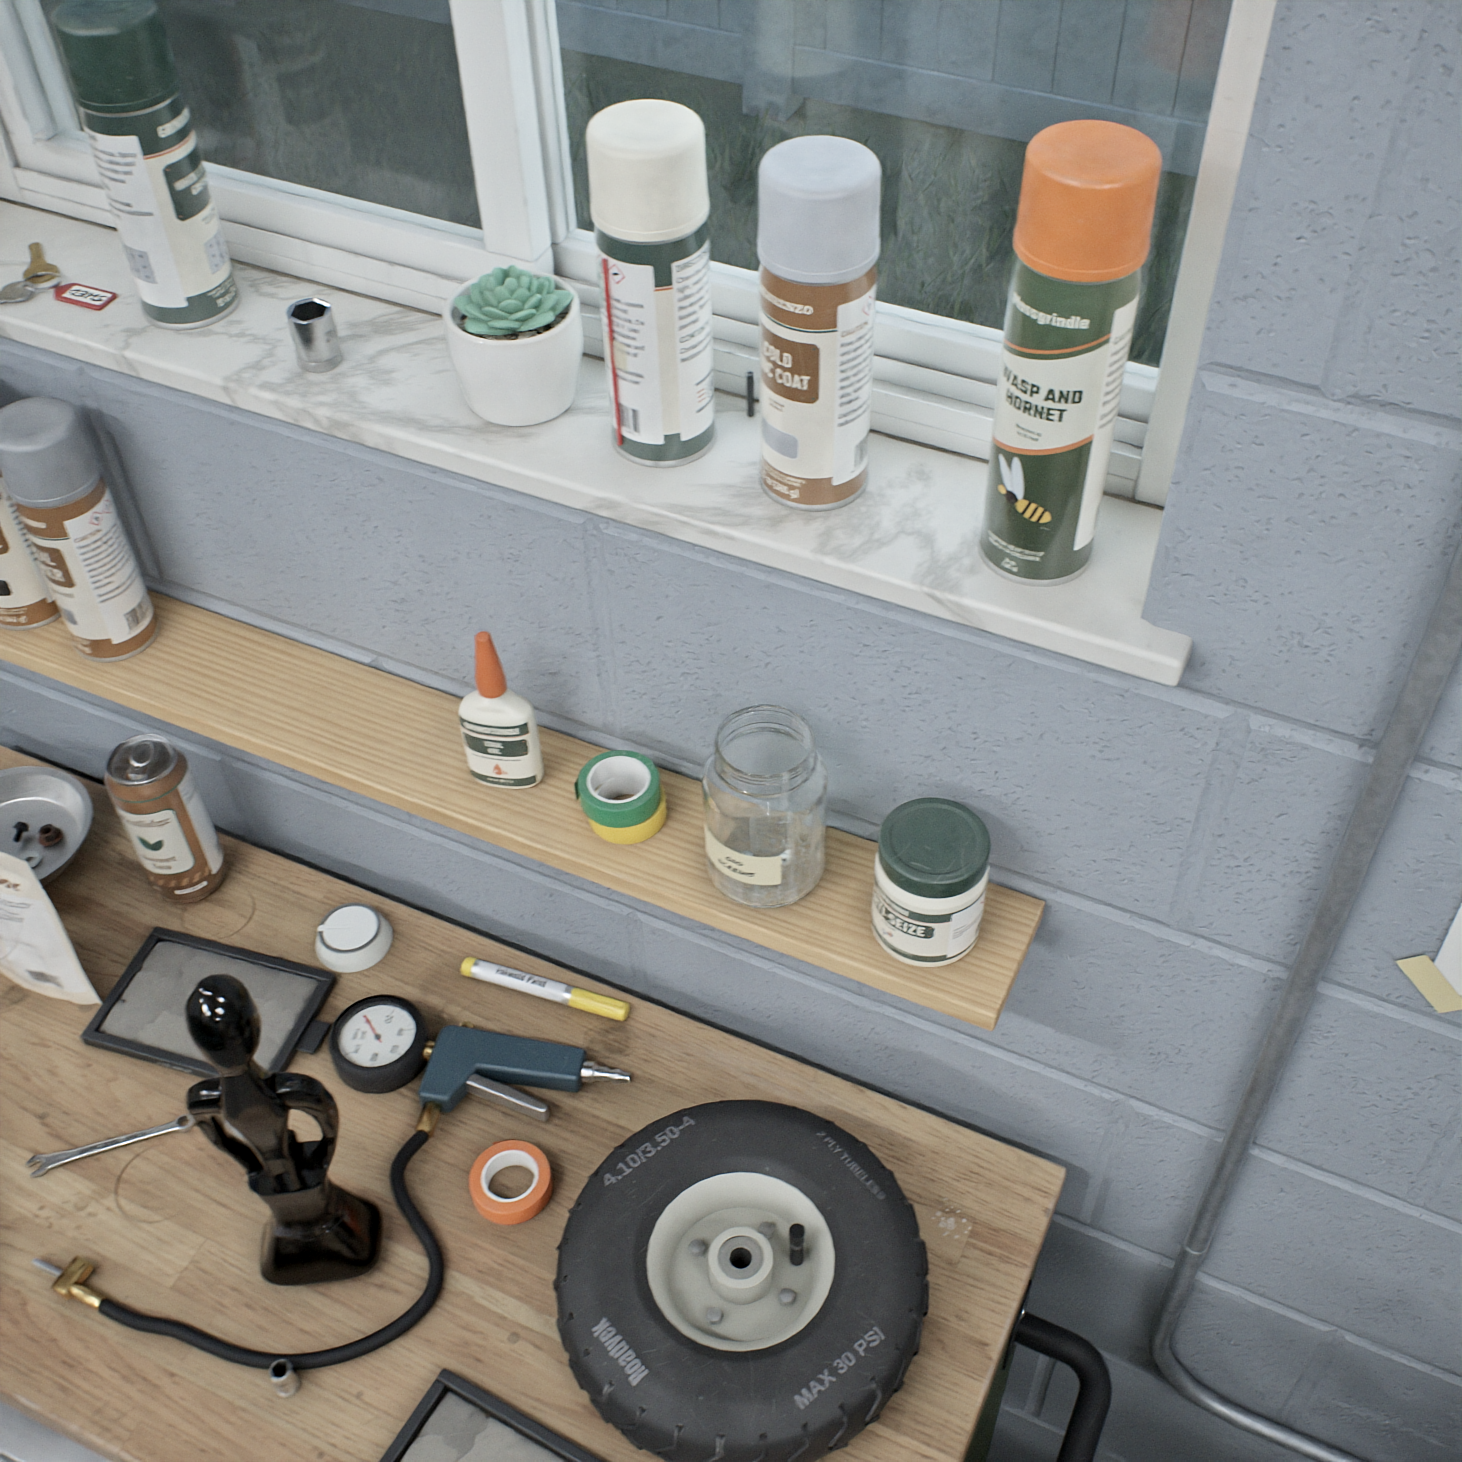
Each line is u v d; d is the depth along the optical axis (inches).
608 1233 44.13
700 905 42.27
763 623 39.85
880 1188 44.98
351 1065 50.06
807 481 36.73
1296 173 26.87
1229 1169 45.63
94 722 58.80
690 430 38.00
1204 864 38.95
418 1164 48.99
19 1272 46.81
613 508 38.05
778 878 41.06
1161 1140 47.45
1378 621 32.07
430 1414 43.68
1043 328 31.03
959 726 39.31
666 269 34.76
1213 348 29.69
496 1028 52.24
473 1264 46.81
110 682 48.13
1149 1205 50.10
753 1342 42.48
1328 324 28.39
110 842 57.72
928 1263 46.67
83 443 44.31
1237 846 37.97
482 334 38.75
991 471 34.48
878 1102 50.25
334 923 54.19
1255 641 33.71
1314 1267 48.47
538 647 44.42
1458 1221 44.09
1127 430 37.79
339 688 47.84
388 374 41.27
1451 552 30.35
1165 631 34.48
